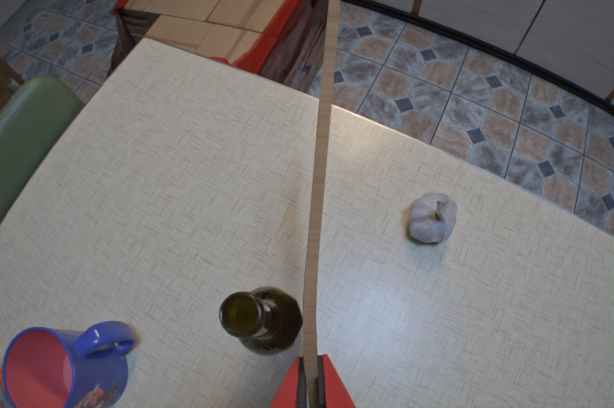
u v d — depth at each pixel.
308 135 0.467
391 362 0.362
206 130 0.479
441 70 1.421
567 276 0.380
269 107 0.487
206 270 0.409
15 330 0.390
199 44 0.936
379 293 0.389
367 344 0.370
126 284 0.407
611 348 0.343
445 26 1.467
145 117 0.494
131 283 0.407
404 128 1.325
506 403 0.336
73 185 0.461
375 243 0.410
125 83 0.521
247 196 0.440
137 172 0.461
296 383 0.104
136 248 0.423
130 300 0.400
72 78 1.529
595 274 0.378
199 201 0.441
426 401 0.345
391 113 1.352
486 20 1.270
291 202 0.434
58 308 0.399
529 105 1.341
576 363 0.343
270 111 0.484
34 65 1.593
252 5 0.973
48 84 0.454
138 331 0.386
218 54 0.914
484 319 0.371
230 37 0.936
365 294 0.390
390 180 0.438
